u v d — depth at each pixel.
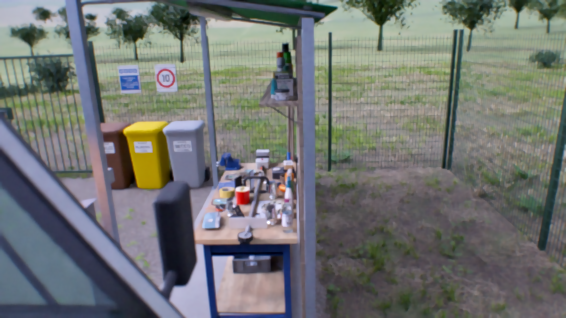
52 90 16.394
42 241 4.162
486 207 4.660
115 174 5.503
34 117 11.308
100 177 2.232
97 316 1.025
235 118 9.873
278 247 2.442
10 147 0.709
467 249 3.767
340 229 4.252
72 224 0.737
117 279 0.769
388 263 3.586
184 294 3.225
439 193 5.119
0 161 0.676
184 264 1.080
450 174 5.796
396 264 3.565
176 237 1.050
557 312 2.860
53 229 0.698
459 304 3.000
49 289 3.331
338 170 6.124
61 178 6.136
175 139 5.291
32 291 3.306
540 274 3.326
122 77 5.738
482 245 3.827
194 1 1.970
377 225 4.314
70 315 1.030
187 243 1.097
